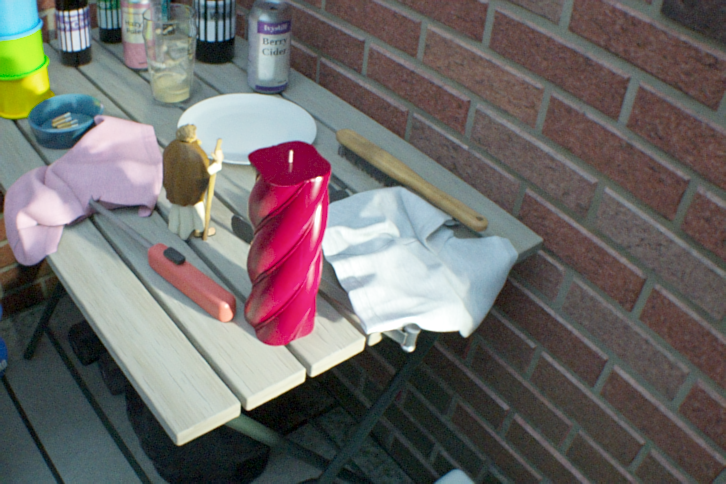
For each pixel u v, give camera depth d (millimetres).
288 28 1078
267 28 1065
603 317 900
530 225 957
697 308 764
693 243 741
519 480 1170
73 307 1806
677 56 665
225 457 1320
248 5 1325
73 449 1494
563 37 792
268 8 1063
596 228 865
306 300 725
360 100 1165
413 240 867
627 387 896
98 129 1000
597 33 742
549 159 883
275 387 720
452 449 1311
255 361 740
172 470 1387
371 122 1098
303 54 1245
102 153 1007
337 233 844
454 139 1026
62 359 1561
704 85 651
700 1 615
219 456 1324
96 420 1553
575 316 944
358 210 886
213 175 817
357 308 770
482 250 875
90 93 1153
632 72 728
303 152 658
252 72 1129
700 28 627
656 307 813
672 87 691
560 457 1065
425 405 1336
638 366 871
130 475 1454
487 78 920
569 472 1051
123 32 1167
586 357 949
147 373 725
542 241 901
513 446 1163
